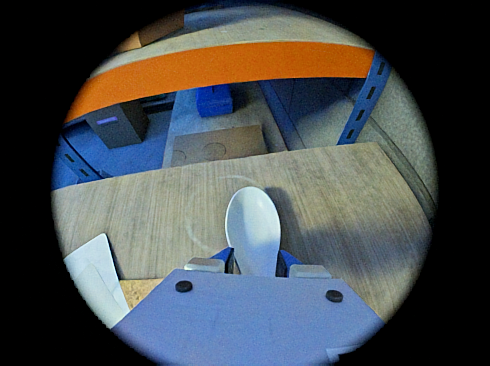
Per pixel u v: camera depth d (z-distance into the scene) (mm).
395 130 205
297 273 78
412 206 164
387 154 228
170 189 188
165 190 188
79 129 1766
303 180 188
